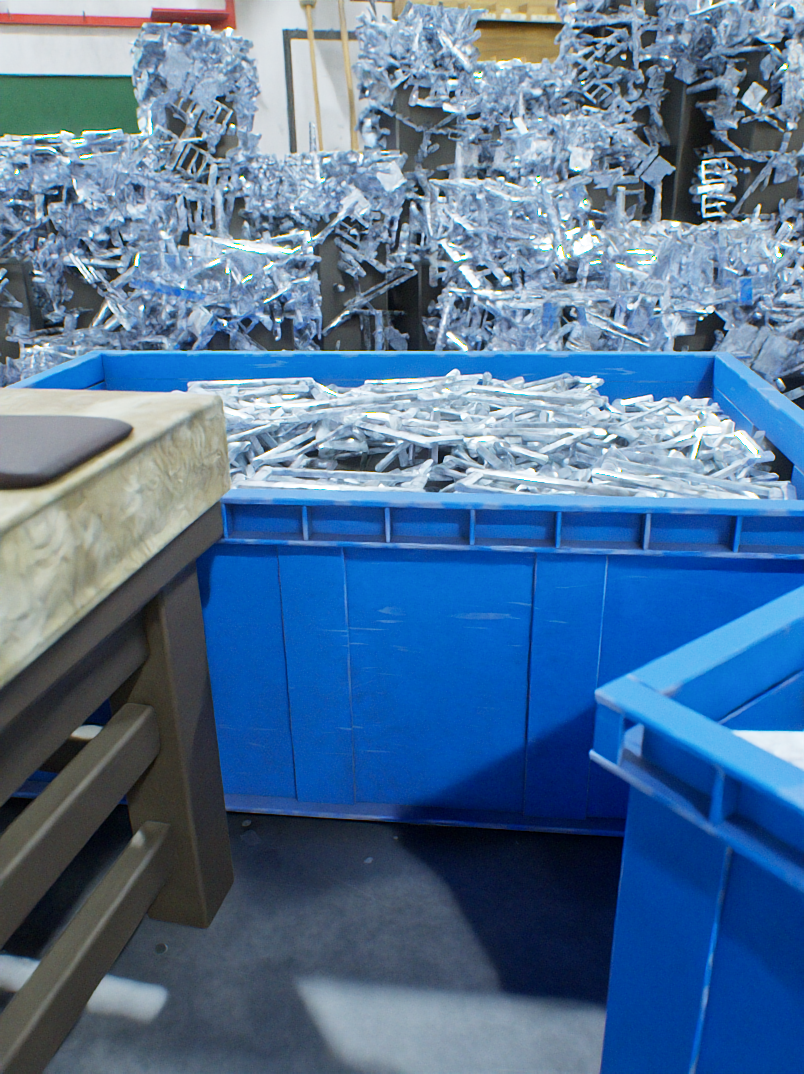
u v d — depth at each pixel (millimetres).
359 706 489
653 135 1417
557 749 481
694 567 433
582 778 487
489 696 476
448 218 1256
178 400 369
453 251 1074
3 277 1069
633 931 291
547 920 446
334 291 1196
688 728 245
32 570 252
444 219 1136
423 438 541
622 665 459
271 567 461
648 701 258
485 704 479
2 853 306
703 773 252
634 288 963
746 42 1235
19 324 1074
